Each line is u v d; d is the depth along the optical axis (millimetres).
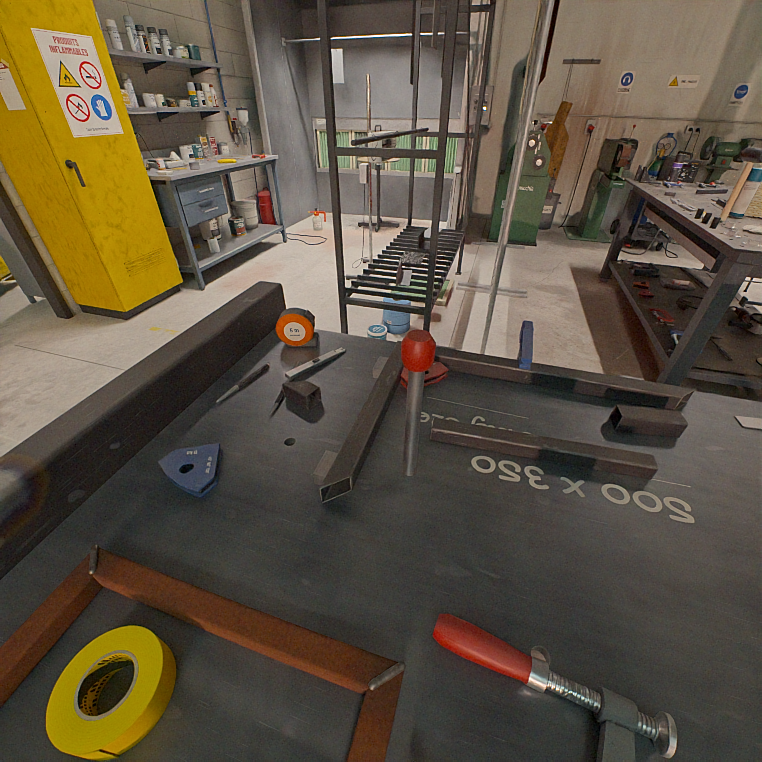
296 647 294
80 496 425
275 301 760
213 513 419
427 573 367
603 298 3041
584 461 466
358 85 4408
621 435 523
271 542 392
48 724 247
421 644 317
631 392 570
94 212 2275
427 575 365
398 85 4291
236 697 286
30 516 375
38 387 2034
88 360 2257
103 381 2083
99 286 2546
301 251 3983
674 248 4211
